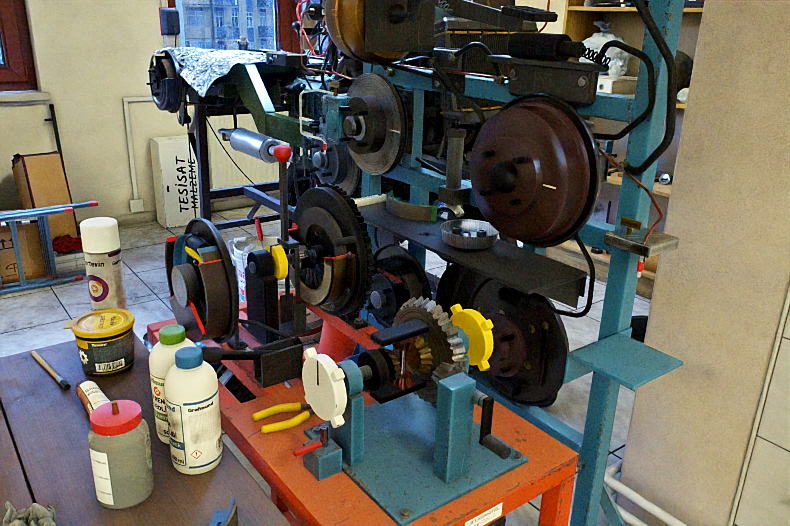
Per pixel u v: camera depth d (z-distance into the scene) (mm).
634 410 1696
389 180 1972
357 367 927
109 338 1158
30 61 3779
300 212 1416
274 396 1140
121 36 3940
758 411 1430
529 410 1446
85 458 971
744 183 1369
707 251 1460
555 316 1296
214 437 940
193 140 3282
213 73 2651
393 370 957
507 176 1173
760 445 1445
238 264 3093
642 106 1083
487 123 1238
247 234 4167
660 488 1677
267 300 1268
